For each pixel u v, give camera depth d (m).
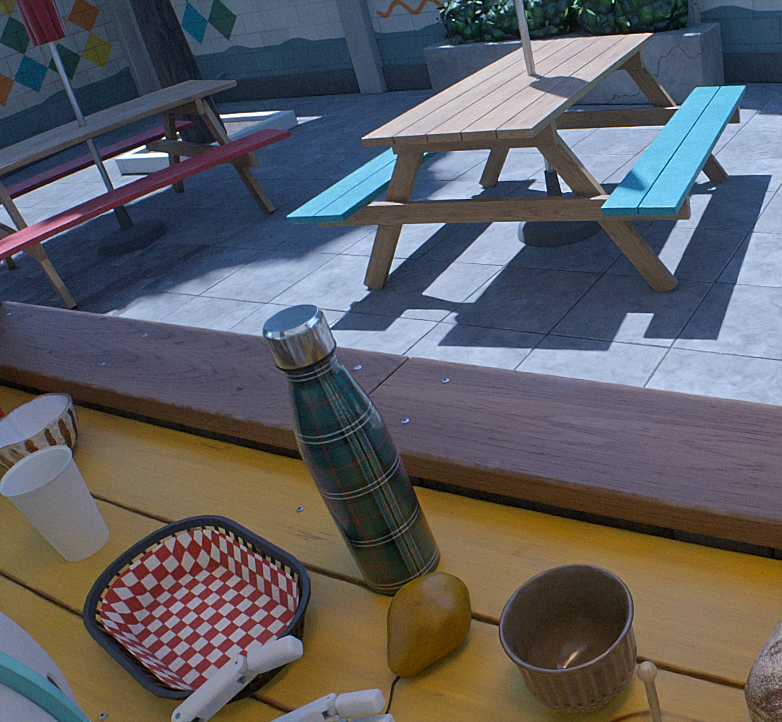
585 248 3.524
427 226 3.947
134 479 0.815
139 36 7.490
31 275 4.084
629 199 2.744
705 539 0.693
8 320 1.114
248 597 0.654
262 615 0.636
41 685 0.097
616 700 0.554
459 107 2.939
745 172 4.197
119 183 5.534
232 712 0.558
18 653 0.103
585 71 3.266
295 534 0.724
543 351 2.800
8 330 1.081
